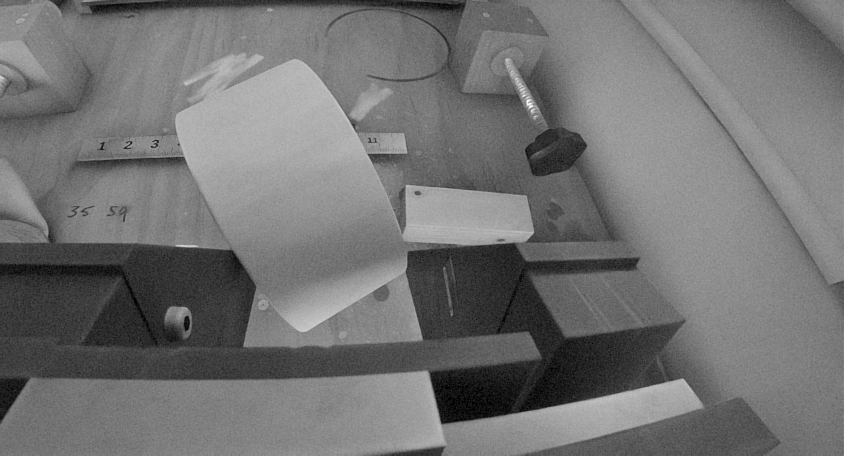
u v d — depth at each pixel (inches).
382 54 16.66
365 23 17.75
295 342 9.90
